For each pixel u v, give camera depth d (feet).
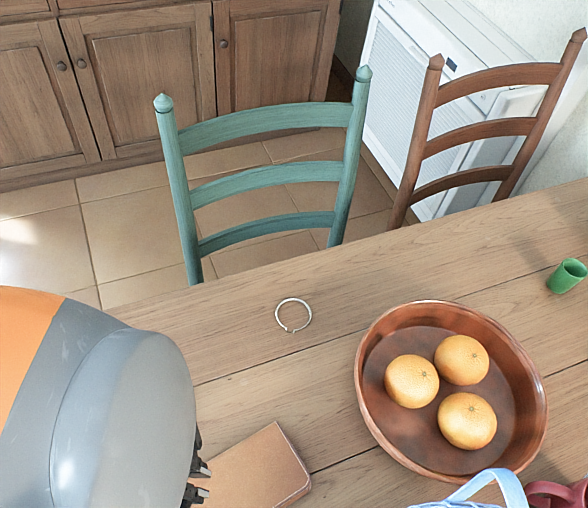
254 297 2.610
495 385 2.389
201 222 6.070
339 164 3.252
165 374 0.779
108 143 5.994
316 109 2.928
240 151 6.892
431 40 4.750
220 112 6.255
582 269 2.685
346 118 3.023
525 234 3.034
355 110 2.965
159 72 5.495
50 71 5.046
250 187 3.215
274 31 5.622
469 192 5.150
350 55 7.604
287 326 2.522
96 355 0.729
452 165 4.936
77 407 0.671
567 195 3.275
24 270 5.460
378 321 2.344
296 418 2.243
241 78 5.970
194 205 3.087
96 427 0.658
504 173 4.108
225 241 3.465
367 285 2.714
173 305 2.543
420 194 3.860
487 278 2.808
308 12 5.598
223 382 2.318
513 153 4.708
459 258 2.879
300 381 2.351
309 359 2.422
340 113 2.984
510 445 2.206
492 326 2.405
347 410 2.284
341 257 2.816
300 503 2.034
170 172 2.808
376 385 2.341
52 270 5.489
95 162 6.153
